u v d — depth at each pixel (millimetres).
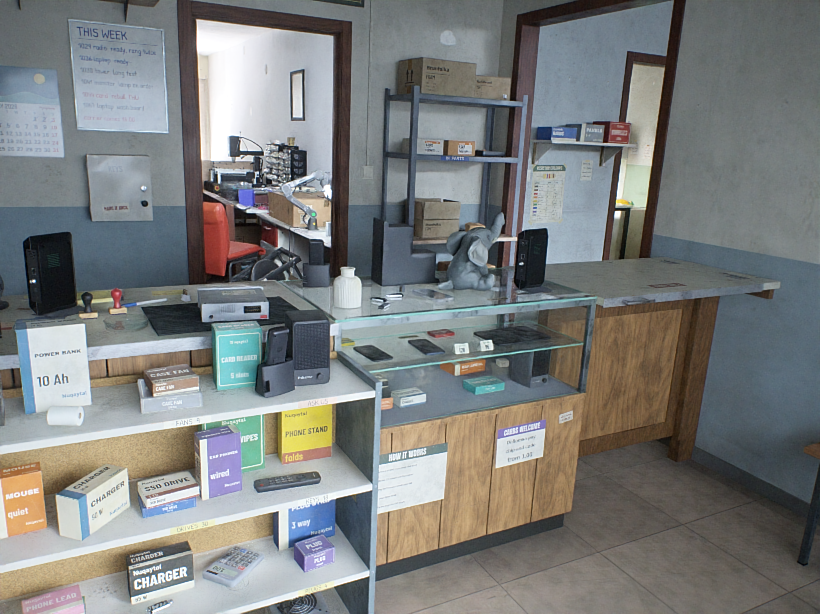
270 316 1871
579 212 5006
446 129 4307
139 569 1592
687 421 3142
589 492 2874
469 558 2380
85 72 3285
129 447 1653
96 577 1697
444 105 4257
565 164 4828
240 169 7962
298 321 1595
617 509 2748
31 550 1378
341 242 4147
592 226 5101
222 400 1535
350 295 1999
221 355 1575
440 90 3831
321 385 1655
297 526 1847
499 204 4486
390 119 4109
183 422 1429
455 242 2338
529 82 4231
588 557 2418
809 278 2655
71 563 1658
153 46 3395
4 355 1480
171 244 3688
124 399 1516
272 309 1947
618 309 2792
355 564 1793
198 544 1807
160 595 1636
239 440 1606
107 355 1582
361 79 3959
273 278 5827
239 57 9137
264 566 1768
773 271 2788
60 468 1588
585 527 2607
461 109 4321
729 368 3014
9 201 3279
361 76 3954
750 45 2797
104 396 1528
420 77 3763
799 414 2739
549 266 2873
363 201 4162
